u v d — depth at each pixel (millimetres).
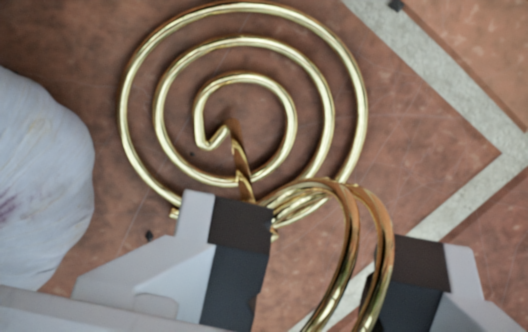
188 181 231
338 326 257
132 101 220
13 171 184
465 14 218
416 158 235
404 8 217
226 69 219
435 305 161
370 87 225
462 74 226
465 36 221
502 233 247
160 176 230
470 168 237
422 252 168
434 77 226
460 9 218
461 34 221
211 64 218
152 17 212
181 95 221
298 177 231
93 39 213
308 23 212
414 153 234
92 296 138
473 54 223
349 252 161
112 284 141
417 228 245
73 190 197
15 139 185
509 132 235
